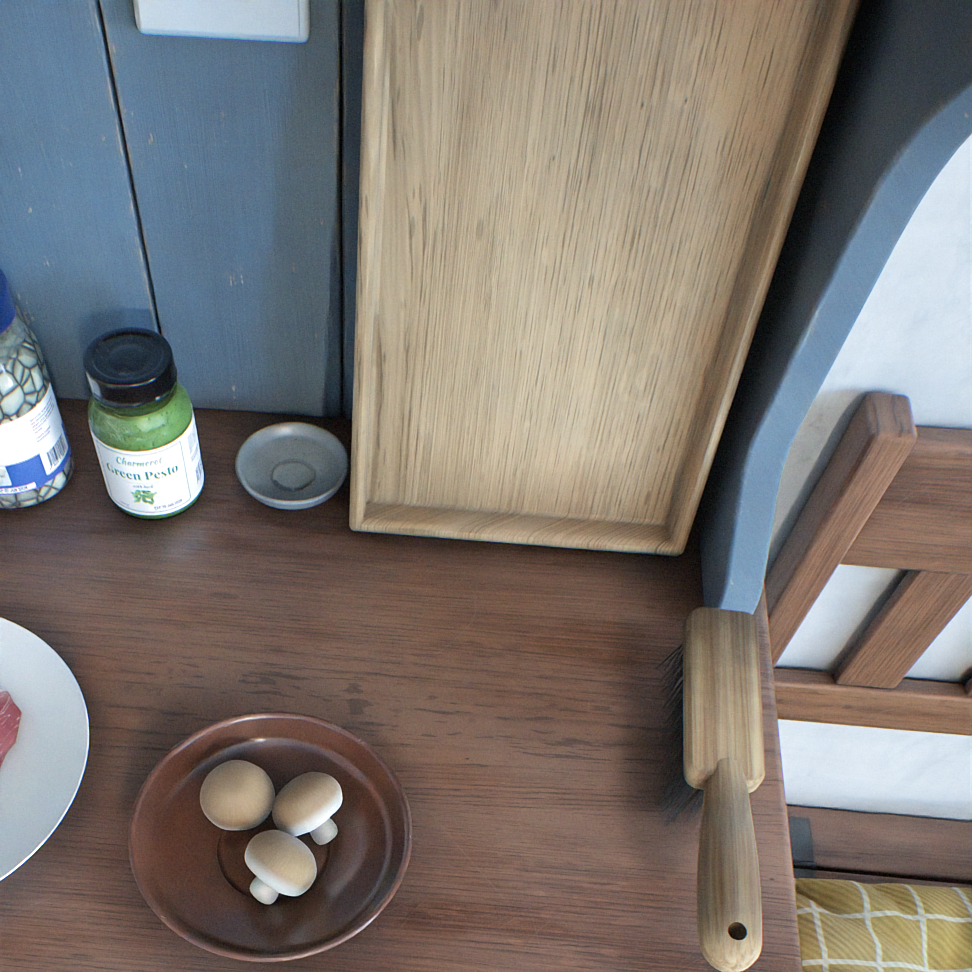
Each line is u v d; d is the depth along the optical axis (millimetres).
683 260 466
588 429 531
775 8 395
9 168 504
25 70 463
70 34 448
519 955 462
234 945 447
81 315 574
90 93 469
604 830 491
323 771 492
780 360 464
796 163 415
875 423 560
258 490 579
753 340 507
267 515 584
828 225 420
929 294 524
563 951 463
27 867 483
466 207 458
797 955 462
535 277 478
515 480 557
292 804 455
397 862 456
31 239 537
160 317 570
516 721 519
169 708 524
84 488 594
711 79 414
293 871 442
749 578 515
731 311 479
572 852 485
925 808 971
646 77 416
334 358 582
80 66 459
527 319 492
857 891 867
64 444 574
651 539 556
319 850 479
